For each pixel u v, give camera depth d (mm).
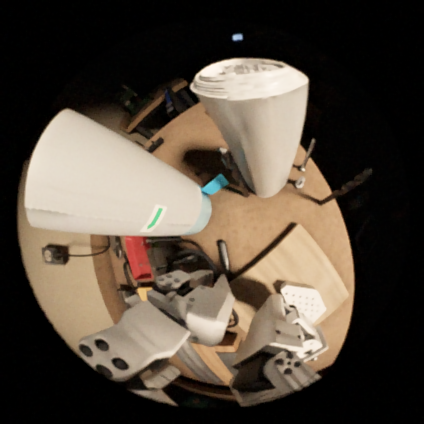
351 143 569
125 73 715
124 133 693
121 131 661
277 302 92
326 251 120
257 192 159
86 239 302
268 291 136
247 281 151
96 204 50
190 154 239
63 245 186
